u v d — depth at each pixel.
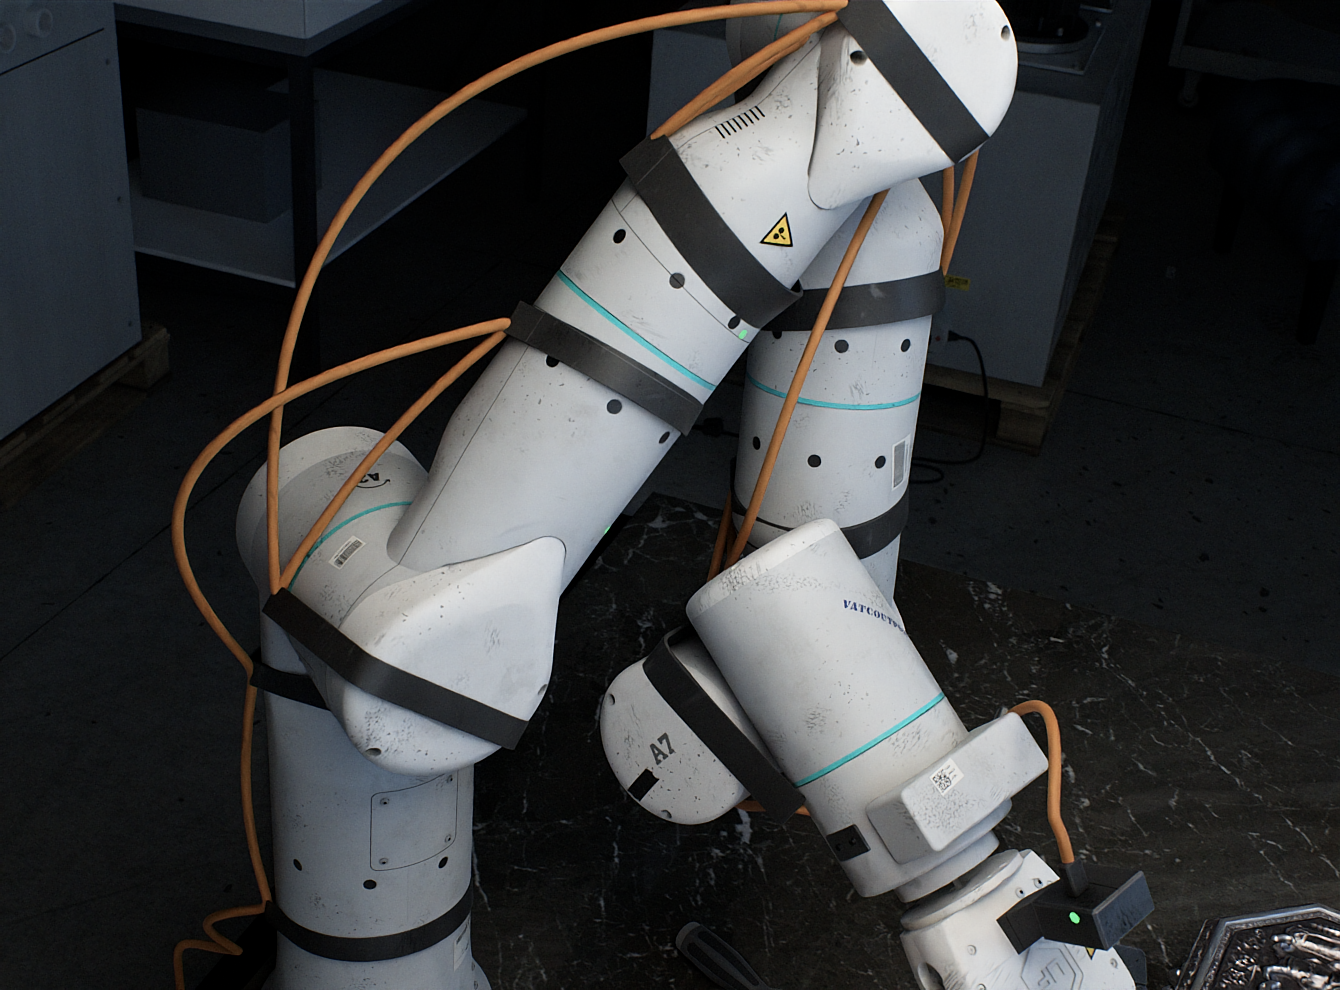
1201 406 3.807
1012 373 3.563
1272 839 1.443
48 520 3.096
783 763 0.975
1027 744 0.955
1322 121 4.138
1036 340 3.513
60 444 3.285
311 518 0.980
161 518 3.129
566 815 1.403
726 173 0.888
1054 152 3.324
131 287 3.350
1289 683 1.630
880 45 0.862
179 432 3.386
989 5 0.876
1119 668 1.630
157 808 2.499
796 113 0.889
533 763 1.454
